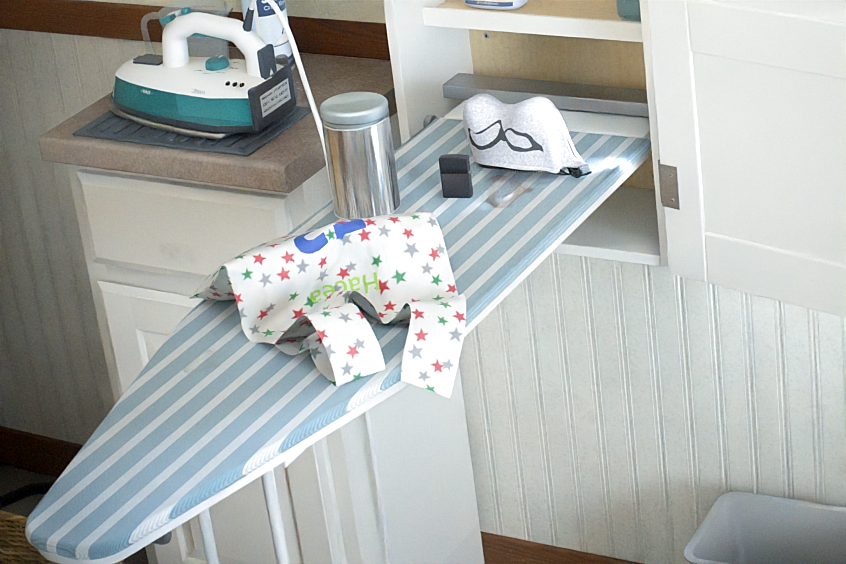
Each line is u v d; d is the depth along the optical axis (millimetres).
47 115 3451
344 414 2140
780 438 2981
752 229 2586
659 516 3140
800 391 2935
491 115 2639
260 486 2989
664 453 3091
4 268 3644
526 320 3123
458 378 3201
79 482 2033
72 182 2972
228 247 2842
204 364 2246
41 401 3730
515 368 3167
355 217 2558
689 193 2628
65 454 3734
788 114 2488
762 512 2956
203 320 2347
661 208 2693
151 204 2883
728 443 3029
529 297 3104
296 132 2822
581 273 3043
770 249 2572
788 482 3003
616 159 2657
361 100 2552
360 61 3062
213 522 3068
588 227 2827
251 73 2789
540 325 3114
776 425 2976
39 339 3669
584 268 3037
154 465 2051
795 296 2570
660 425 3076
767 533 2964
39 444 3760
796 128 2487
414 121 2853
